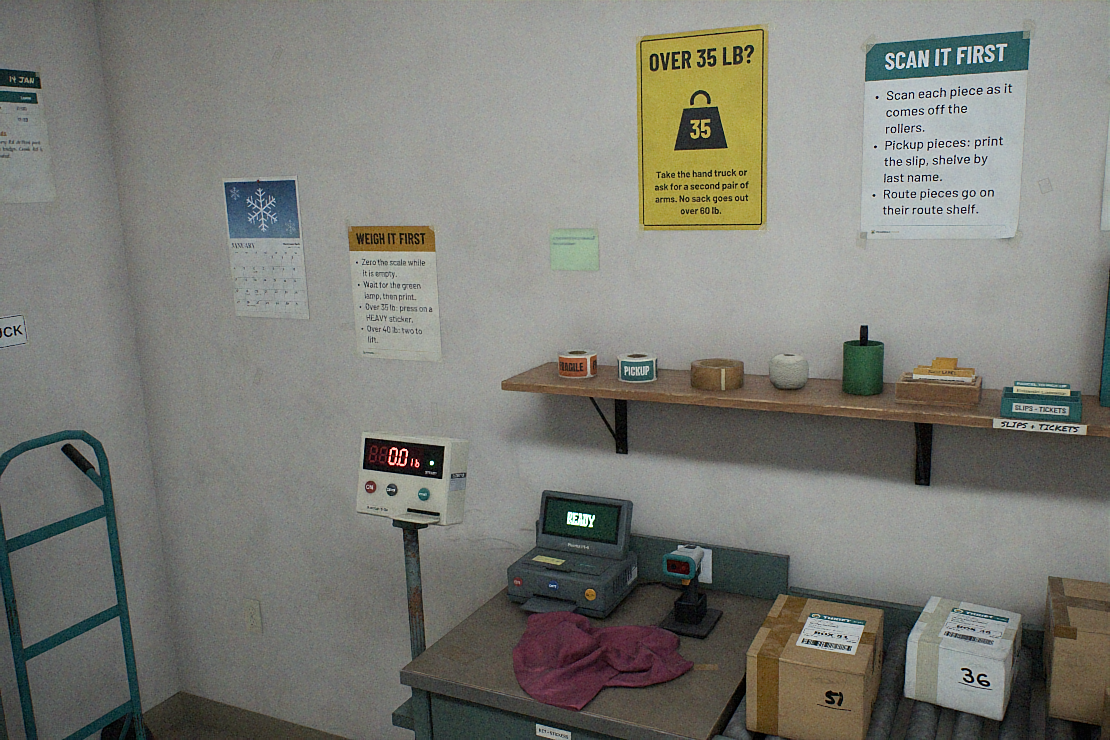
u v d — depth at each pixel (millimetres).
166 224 2917
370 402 2705
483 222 2429
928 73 1913
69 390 2876
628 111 2204
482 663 1985
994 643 1753
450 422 2597
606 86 2215
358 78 2509
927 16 1895
